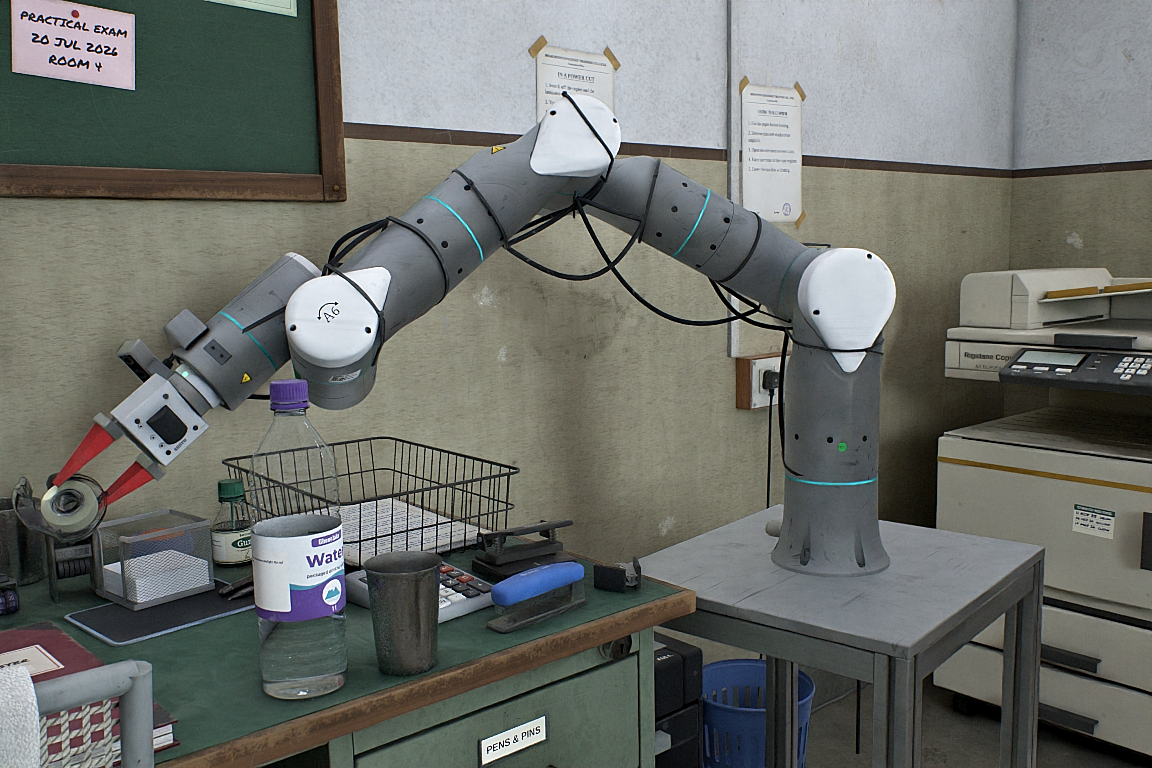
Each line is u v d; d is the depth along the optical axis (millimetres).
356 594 1193
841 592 1300
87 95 1384
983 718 2562
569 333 1994
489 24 1812
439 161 1769
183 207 1495
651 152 2094
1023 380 2241
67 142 1373
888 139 2635
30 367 1382
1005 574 1358
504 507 1928
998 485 2392
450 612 1139
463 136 1797
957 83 2826
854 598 1278
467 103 1797
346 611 1176
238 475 1584
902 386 2778
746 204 2296
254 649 1068
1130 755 2364
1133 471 2166
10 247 1353
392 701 959
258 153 1544
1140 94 2781
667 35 2096
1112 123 2841
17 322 1367
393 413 1754
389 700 957
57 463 1414
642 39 2052
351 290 1143
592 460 2063
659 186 1354
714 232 1370
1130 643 2208
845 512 1365
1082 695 2297
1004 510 2388
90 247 1417
